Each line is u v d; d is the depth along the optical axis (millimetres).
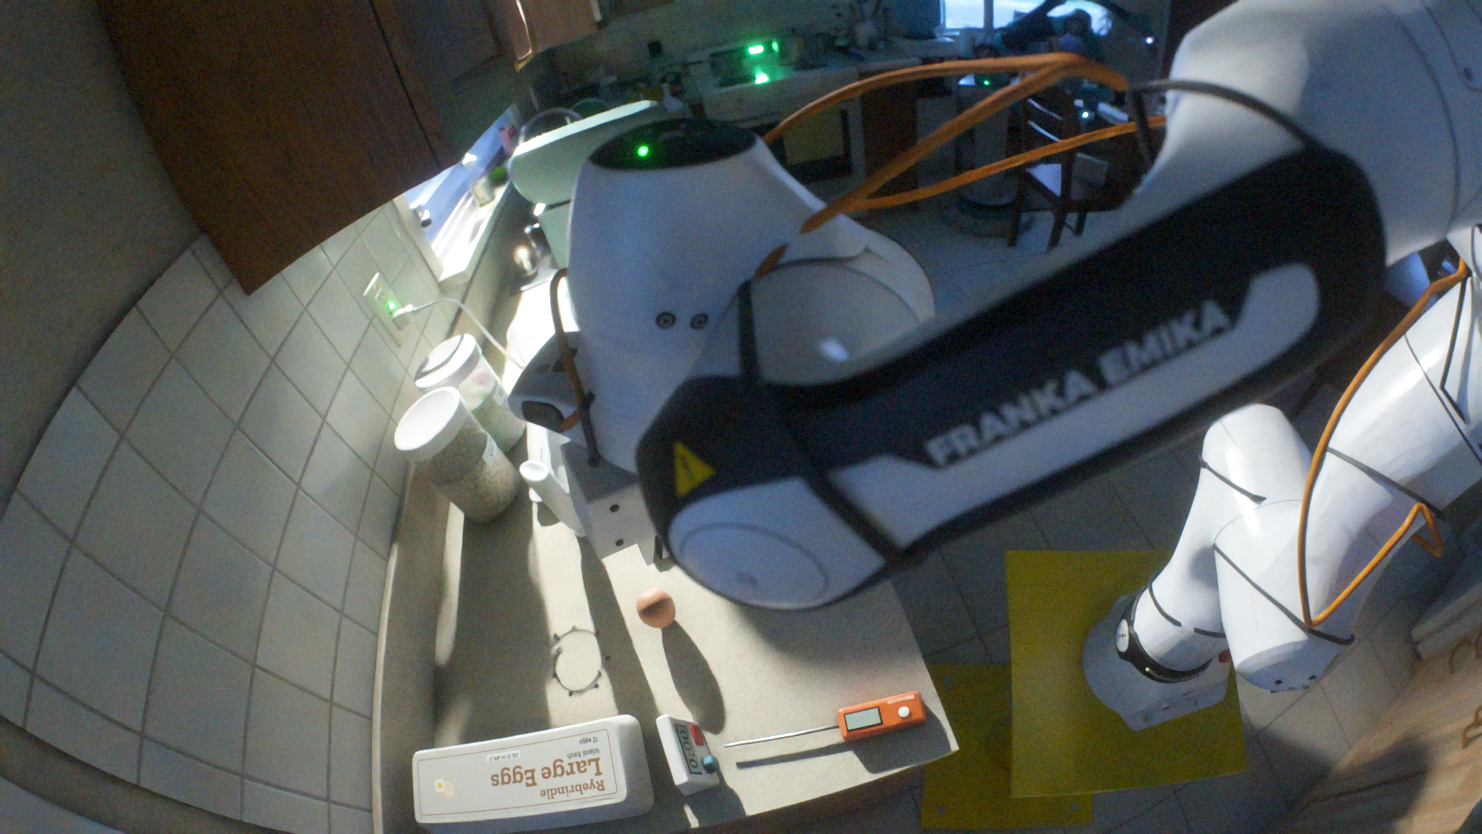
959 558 1584
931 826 1129
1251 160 85
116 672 132
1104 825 1061
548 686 548
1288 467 318
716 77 2324
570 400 270
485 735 511
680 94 2114
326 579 430
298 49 219
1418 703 757
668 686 541
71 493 119
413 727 478
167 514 226
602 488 310
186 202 240
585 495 304
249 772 233
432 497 685
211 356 298
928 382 123
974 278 2423
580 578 632
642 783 435
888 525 151
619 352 224
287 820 249
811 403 139
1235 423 374
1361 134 72
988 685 1332
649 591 553
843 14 2326
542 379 283
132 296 188
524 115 1533
